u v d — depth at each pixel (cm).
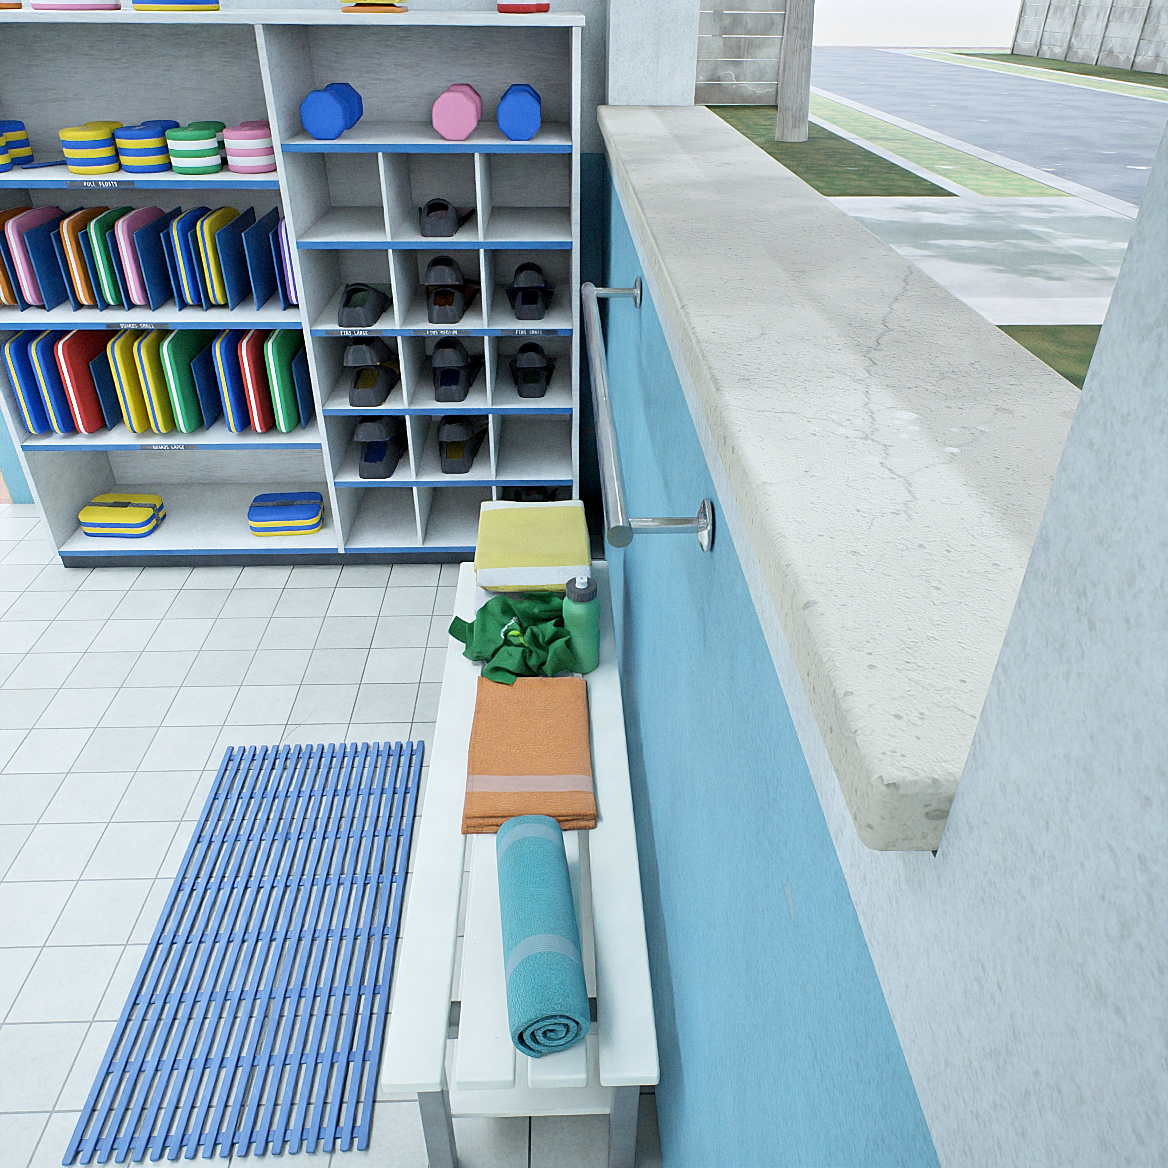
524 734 153.1
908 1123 39.6
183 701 227.6
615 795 144.4
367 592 269.2
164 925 172.4
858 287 92.1
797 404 66.0
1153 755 23.0
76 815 196.1
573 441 258.9
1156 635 22.8
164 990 160.8
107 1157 138.0
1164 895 22.7
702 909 96.3
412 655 243.9
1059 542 27.2
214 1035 155.2
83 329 252.0
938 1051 36.4
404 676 236.5
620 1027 112.1
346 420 280.3
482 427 283.5
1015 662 29.9
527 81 248.9
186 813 196.8
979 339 78.6
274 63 211.5
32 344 242.9
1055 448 59.9
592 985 149.7
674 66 231.8
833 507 52.8
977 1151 33.1
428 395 260.1
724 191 135.6
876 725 37.2
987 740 31.9
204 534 281.0
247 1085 148.2
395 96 249.8
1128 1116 24.2
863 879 45.1
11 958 167.2
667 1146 131.2
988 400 66.9
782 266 99.0
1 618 256.8
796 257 102.3
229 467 307.3
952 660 40.8
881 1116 43.0
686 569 105.1
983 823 32.3
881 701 38.4
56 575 275.7
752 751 70.5
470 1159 139.1
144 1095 145.6
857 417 64.0
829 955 51.0
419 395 260.0
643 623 158.0
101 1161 137.4
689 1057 107.5
